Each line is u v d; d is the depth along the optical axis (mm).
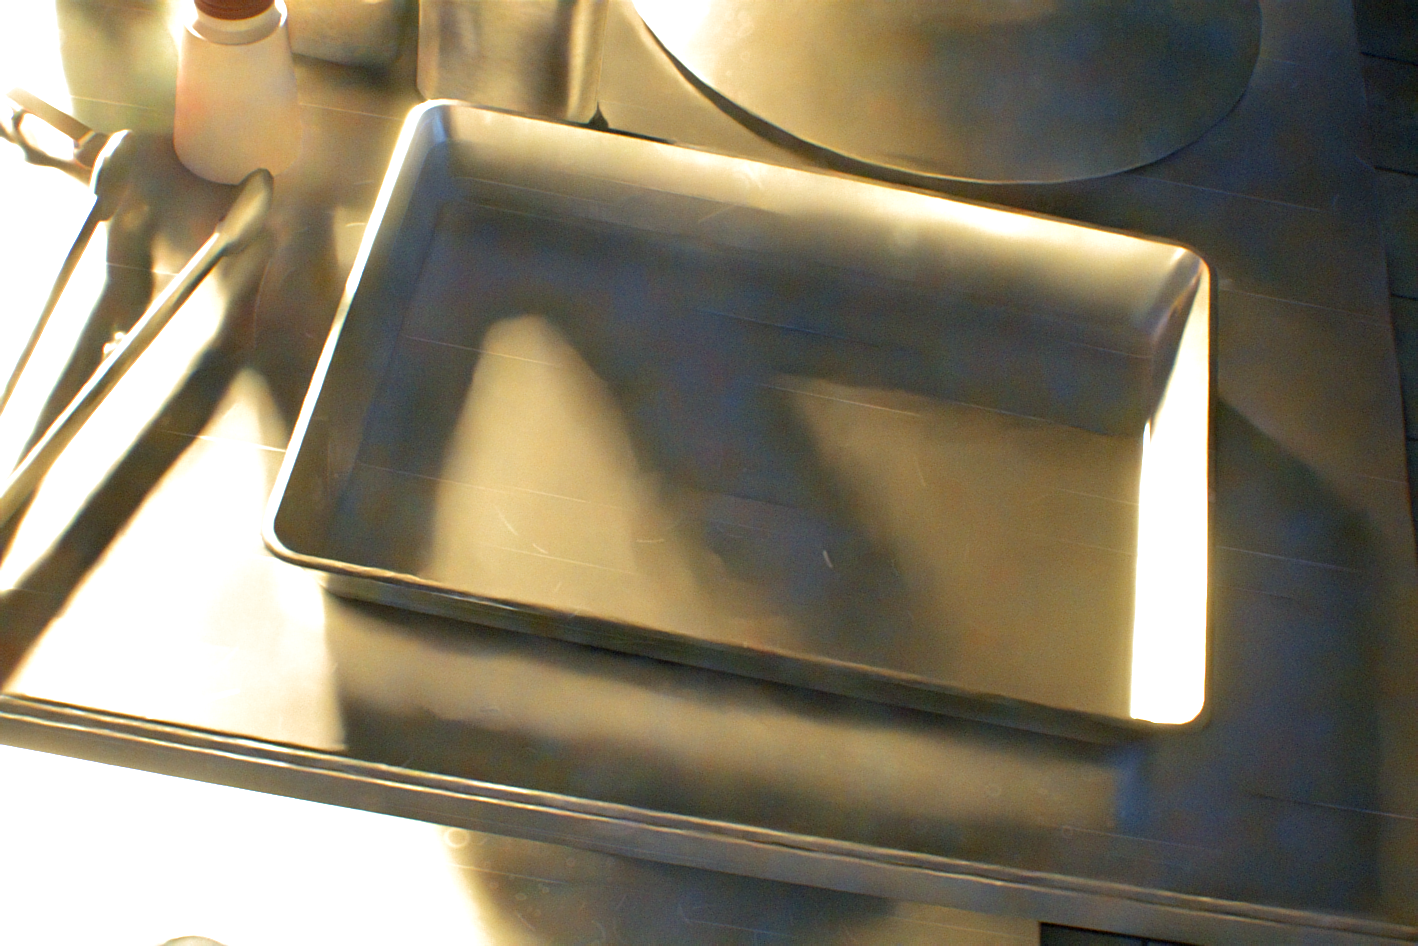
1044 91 1133
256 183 1018
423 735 888
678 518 971
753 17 1145
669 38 1156
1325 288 1115
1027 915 912
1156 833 903
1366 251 1136
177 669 892
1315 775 930
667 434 999
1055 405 1040
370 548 940
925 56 1126
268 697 890
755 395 1020
